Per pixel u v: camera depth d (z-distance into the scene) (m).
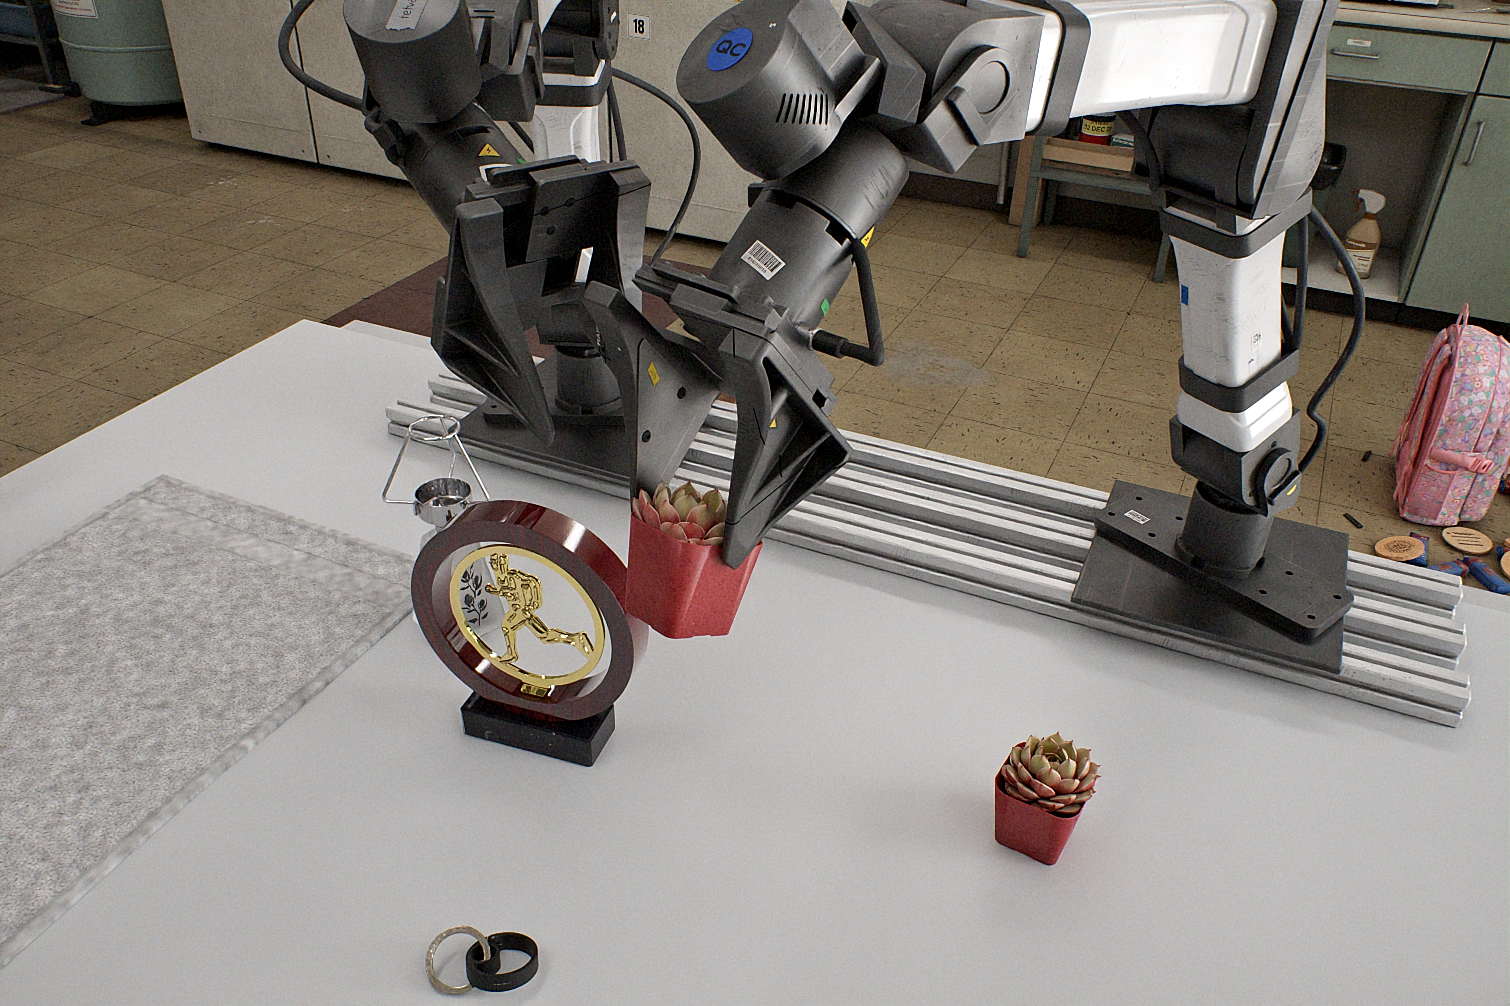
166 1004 0.664
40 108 5.391
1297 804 0.811
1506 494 2.902
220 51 4.643
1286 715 0.885
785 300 0.546
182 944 0.696
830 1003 0.675
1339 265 3.793
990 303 3.803
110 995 0.668
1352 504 2.846
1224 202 0.719
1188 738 0.862
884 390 3.280
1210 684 0.912
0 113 5.303
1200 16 0.633
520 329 0.596
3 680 0.876
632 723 0.860
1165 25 0.622
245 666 0.895
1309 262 3.875
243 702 0.862
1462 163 3.394
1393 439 3.119
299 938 0.702
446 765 0.821
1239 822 0.796
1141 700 0.895
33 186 4.508
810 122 0.522
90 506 1.077
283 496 1.099
